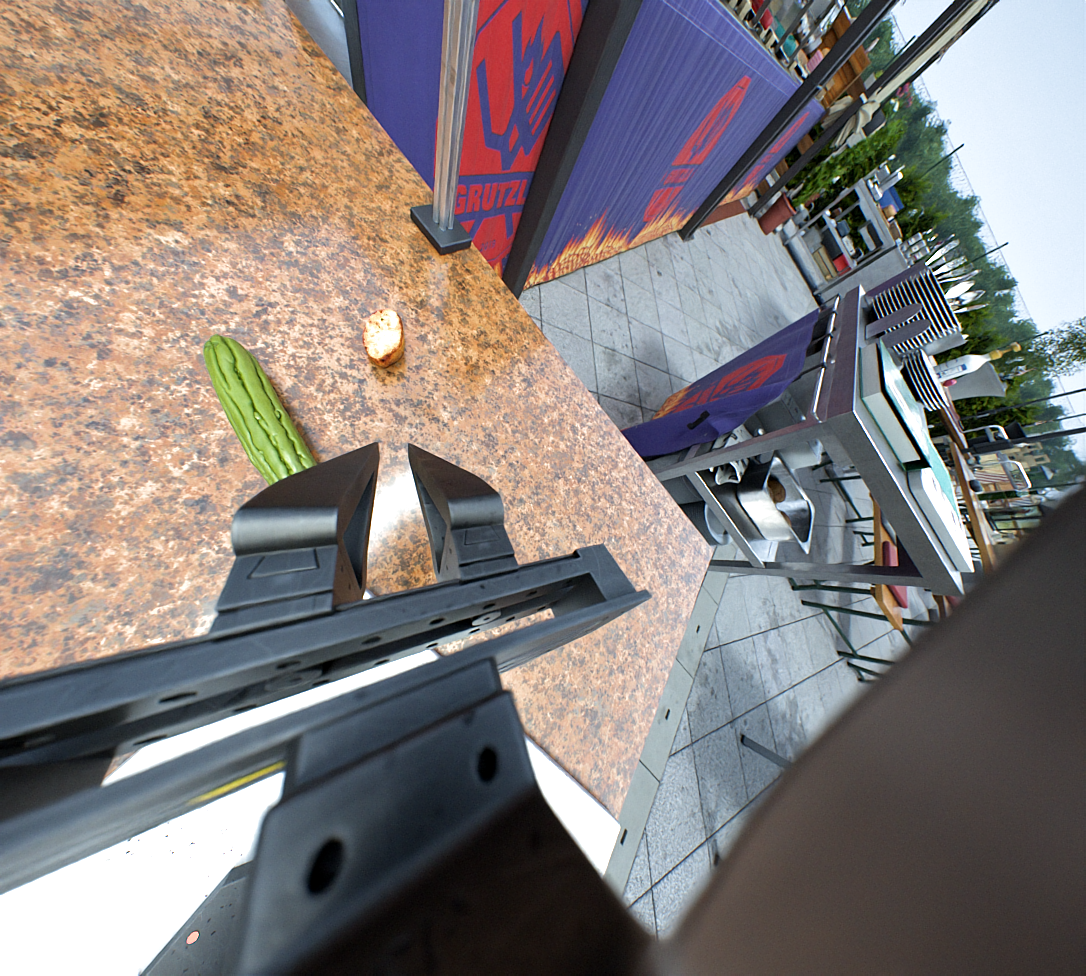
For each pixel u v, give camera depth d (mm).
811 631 1932
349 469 83
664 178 1436
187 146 224
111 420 170
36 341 164
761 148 1957
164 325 192
